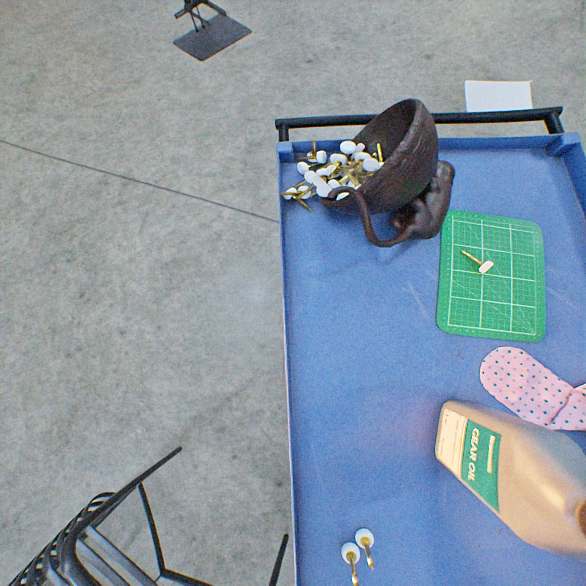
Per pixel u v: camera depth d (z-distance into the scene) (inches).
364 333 16.95
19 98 71.77
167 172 61.12
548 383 15.24
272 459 45.76
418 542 13.92
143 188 60.59
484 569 13.48
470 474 11.19
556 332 16.00
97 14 77.74
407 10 69.14
